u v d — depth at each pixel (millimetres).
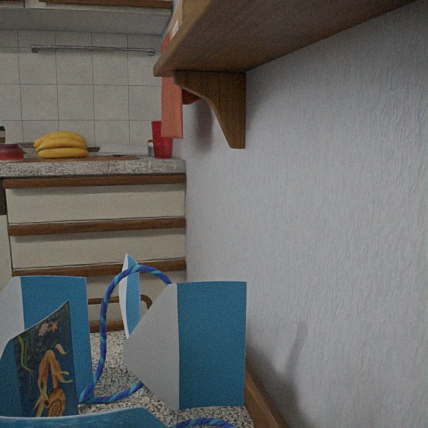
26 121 1706
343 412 430
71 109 1741
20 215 1232
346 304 420
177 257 1377
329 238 450
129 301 567
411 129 316
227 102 696
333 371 450
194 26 390
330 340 455
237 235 791
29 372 351
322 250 467
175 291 463
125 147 1742
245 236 743
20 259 1255
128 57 1757
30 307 483
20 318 487
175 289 463
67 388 409
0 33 1618
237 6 323
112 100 1775
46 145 1337
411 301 324
